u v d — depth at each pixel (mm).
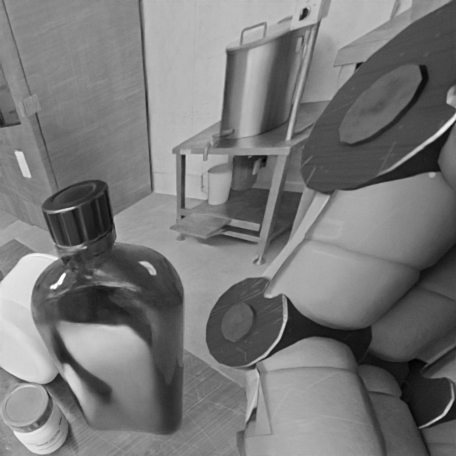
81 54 1795
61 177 2155
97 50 1824
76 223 118
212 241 1827
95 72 1885
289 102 1248
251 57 1149
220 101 1766
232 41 1551
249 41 1273
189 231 1571
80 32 1732
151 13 1816
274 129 1293
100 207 116
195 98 1882
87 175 2243
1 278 471
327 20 1236
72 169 2161
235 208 1713
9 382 355
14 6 1537
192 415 250
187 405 258
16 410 244
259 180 1825
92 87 1925
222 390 256
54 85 1816
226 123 1364
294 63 1146
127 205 2572
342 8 1185
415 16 751
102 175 2302
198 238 1900
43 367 274
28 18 1589
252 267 1549
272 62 1135
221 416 241
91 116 2021
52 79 1794
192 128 2015
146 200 2565
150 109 2210
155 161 2453
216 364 1228
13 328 252
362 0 1133
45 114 1880
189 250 1844
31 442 251
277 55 1119
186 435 240
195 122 1971
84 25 1723
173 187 2426
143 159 2398
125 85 2016
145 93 2169
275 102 1224
